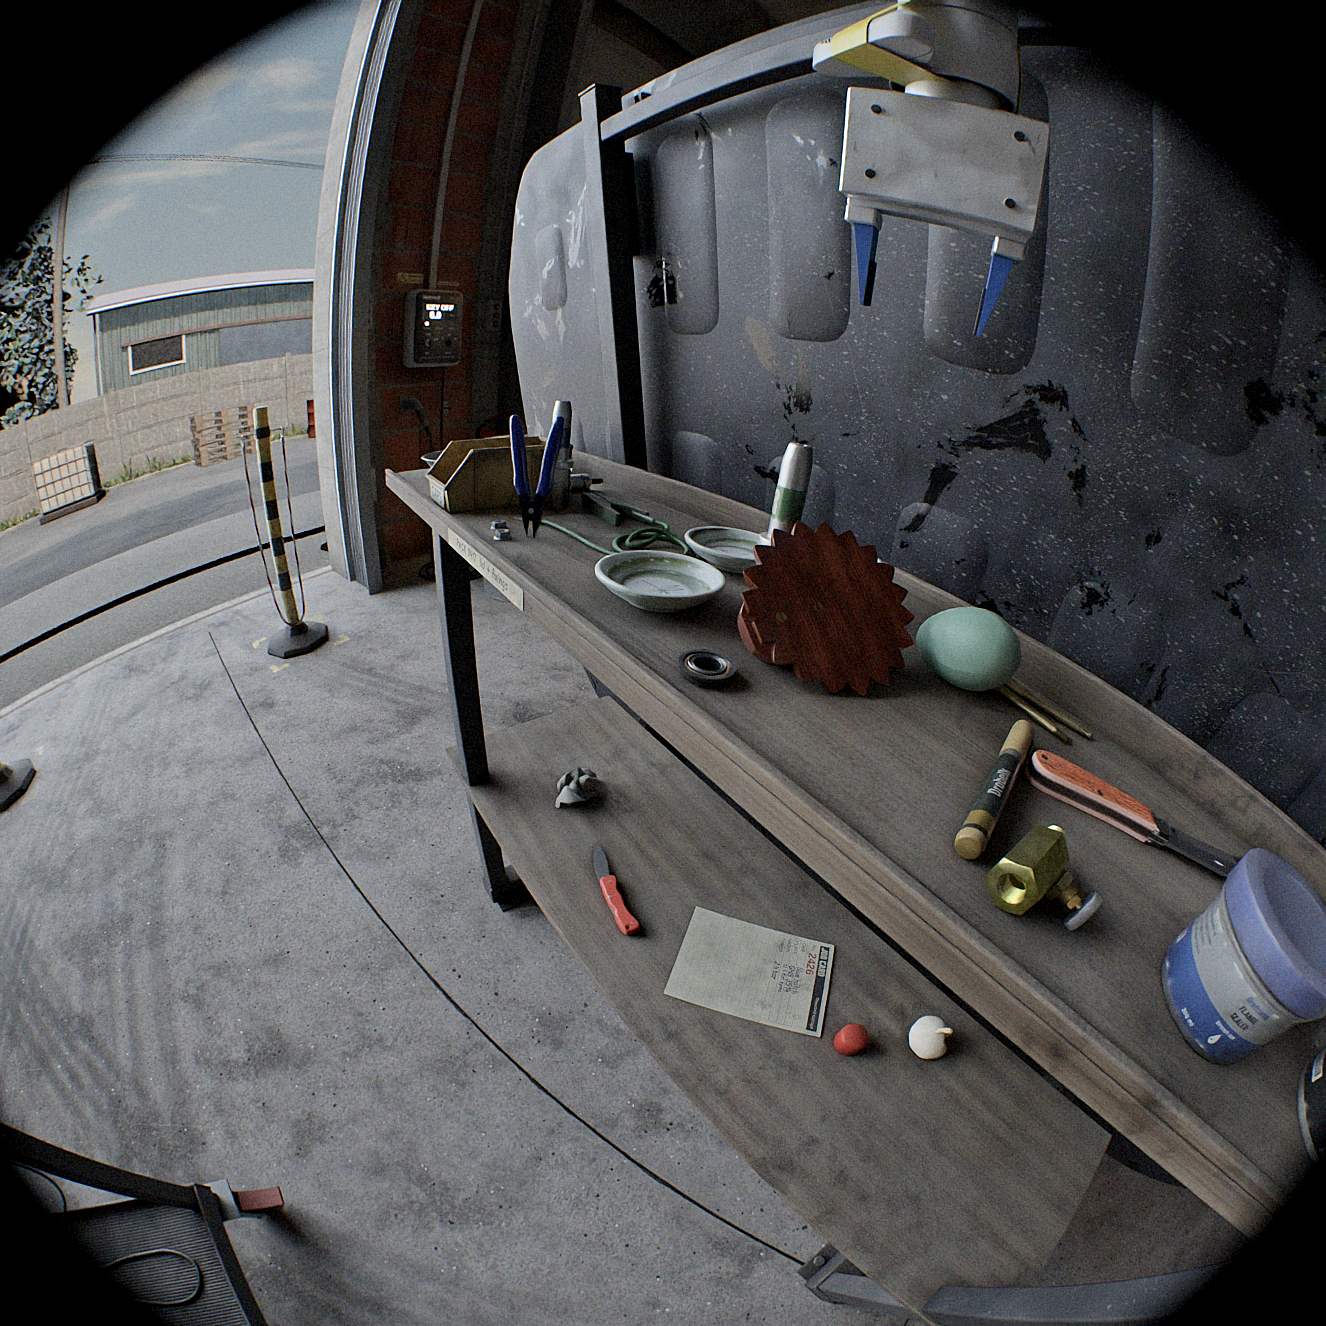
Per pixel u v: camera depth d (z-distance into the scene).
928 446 0.393
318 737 1.407
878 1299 0.312
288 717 1.458
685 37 1.341
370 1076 0.691
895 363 0.370
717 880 0.751
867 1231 0.338
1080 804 0.234
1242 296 0.112
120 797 1.019
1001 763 0.241
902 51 0.088
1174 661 0.284
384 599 2.226
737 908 0.712
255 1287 0.286
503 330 2.296
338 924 0.936
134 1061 0.515
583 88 1.476
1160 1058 0.111
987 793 0.220
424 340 1.930
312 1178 0.498
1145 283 0.166
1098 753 0.287
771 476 0.564
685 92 0.263
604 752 0.963
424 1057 0.750
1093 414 0.257
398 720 1.529
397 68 0.777
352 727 1.470
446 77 1.059
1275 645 0.201
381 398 2.033
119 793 1.029
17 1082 0.305
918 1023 0.538
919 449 0.402
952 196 0.156
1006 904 0.174
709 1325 0.406
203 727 1.342
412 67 0.917
